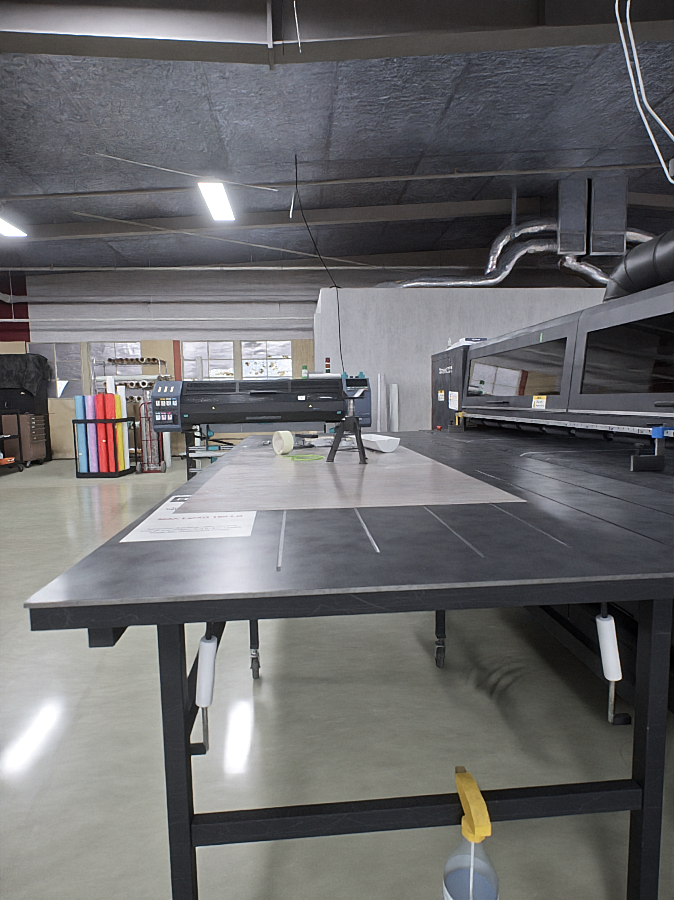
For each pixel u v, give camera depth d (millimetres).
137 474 7949
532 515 999
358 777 1500
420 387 7280
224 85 4502
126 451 7973
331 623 2534
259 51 3299
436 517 1008
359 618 2585
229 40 3210
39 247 8318
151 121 4969
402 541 835
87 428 7586
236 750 1626
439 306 7187
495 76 4693
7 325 9947
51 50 3279
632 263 2234
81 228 7393
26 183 6049
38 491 6560
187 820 759
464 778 809
